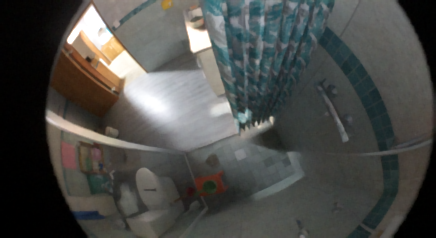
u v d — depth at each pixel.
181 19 1.342
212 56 0.998
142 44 1.330
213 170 1.321
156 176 1.004
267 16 0.273
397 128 0.142
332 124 0.504
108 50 1.921
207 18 0.201
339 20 0.227
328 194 0.509
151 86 1.800
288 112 0.953
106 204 0.790
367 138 0.296
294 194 0.774
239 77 0.465
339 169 0.508
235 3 0.188
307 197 0.627
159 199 0.851
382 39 0.111
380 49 0.137
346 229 0.177
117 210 0.993
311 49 0.438
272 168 1.307
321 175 0.721
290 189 0.905
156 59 1.766
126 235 0.332
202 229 0.657
